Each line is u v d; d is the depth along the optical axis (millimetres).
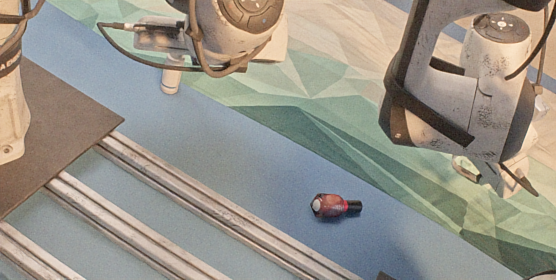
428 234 862
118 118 789
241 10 514
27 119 718
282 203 818
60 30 959
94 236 675
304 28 1223
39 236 649
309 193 850
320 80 1088
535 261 890
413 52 584
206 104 930
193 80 966
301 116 984
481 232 903
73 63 904
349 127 1004
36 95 771
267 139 912
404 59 595
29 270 586
